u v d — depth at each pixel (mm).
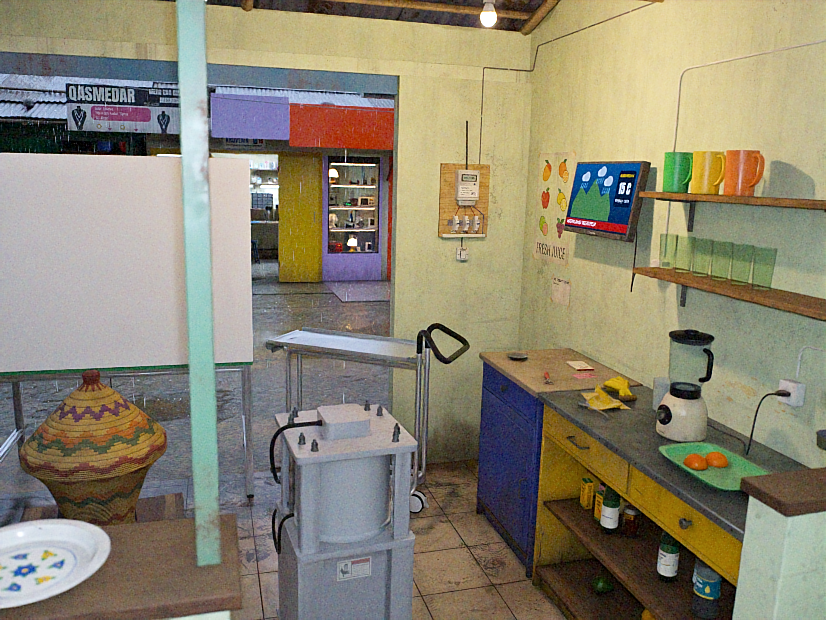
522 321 4217
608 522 2655
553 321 3829
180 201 3355
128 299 3378
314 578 2346
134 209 3307
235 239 3457
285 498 2630
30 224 3200
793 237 2215
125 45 3409
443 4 3749
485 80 3910
